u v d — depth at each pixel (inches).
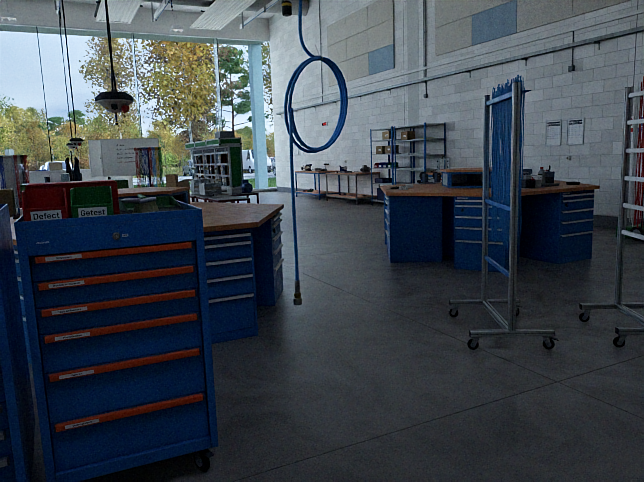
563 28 361.11
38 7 683.01
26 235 74.50
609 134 339.14
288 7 53.28
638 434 98.47
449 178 270.38
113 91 195.94
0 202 327.27
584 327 157.84
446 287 210.27
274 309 188.47
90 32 759.72
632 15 317.65
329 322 171.46
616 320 163.10
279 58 795.33
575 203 245.05
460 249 240.71
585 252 252.25
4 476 75.30
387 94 554.23
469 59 443.19
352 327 165.64
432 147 497.57
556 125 373.59
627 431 99.64
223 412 112.98
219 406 115.80
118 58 1896.30
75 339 79.70
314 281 228.53
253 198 720.54
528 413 107.78
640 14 314.21
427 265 252.51
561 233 243.36
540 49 379.39
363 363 136.74
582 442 96.49
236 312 157.29
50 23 691.02
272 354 145.33
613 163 338.69
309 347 149.63
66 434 80.87
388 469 90.41
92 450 82.74
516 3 392.51
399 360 137.85
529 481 85.74
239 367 137.10
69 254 77.15
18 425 74.47
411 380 125.46
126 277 80.79
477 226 234.85
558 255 244.26
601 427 101.39
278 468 91.87
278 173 844.46
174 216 82.51
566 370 127.88
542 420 104.80
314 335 159.52
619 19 325.82
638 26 315.96
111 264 80.46
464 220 237.70
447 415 108.29
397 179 553.49
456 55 456.55
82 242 77.58
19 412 76.37
